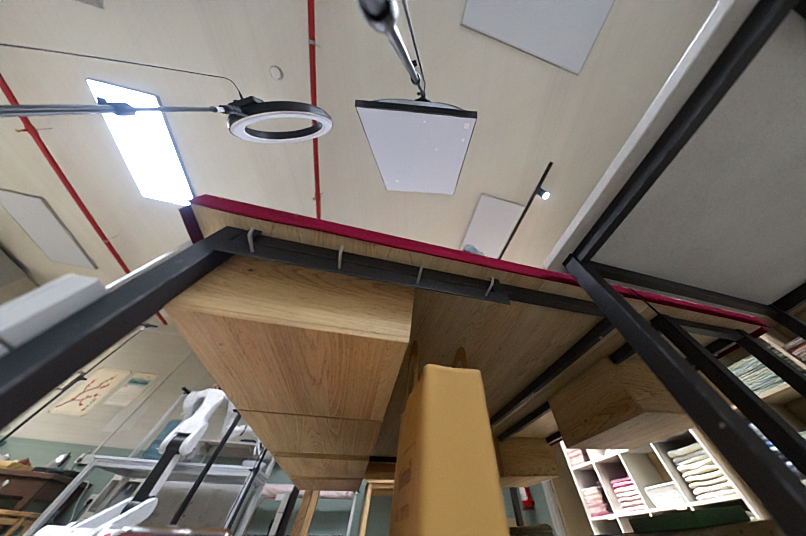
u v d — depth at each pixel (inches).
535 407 41.05
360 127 85.36
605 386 29.32
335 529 96.09
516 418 44.35
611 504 68.50
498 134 88.29
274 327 12.97
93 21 64.04
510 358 29.79
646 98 81.84
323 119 39.52
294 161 91.92
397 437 49.62
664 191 16.28
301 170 94.20
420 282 17.32
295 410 20.67
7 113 12.88
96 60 69.60
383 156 43.94
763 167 15.32
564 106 83.02
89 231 107.69
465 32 70.05
